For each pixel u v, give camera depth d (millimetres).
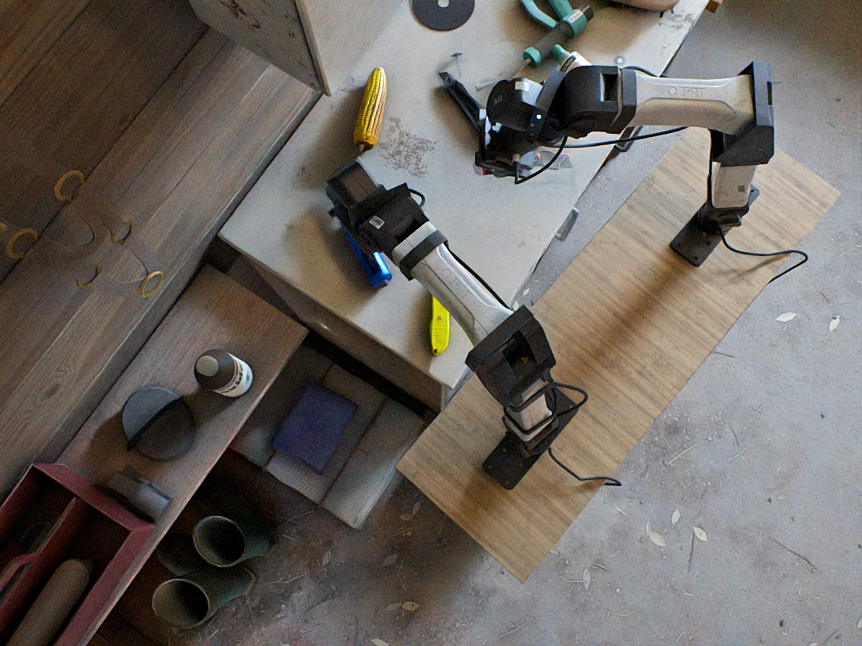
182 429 1279
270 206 1349
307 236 1336
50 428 1220
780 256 1369
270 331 1340
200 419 1307
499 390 909
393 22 1428
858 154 2314
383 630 2032
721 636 2017
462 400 1319
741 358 2181
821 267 2237
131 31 861
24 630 1166
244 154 1269
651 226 1385
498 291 1308
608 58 1404
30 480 1217
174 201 1155
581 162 1359
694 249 1364
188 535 2071
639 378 1323
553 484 1285
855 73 2374
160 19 893
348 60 901
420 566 2067
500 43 1414
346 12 825
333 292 1312
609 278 1364
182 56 970
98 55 837
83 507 1203
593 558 2065
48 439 1237
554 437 1293
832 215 2272
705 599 2037
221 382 1189
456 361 1282
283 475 2029
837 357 2177
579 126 965
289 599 2053
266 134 1298
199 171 1170
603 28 1418
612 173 2313
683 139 1422
